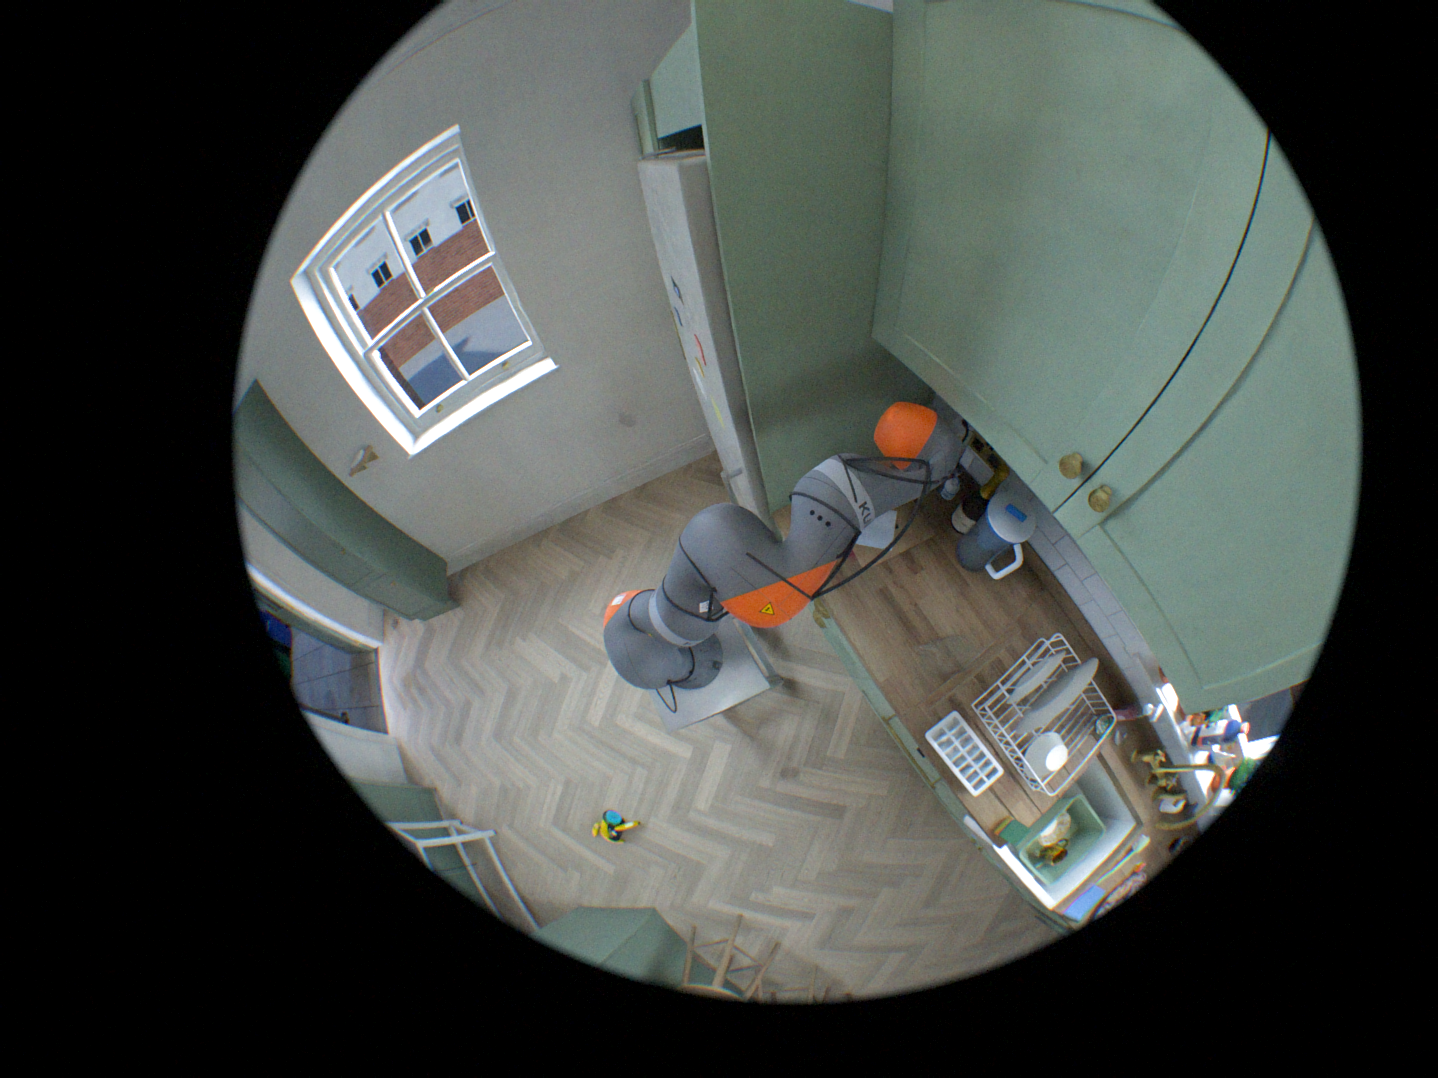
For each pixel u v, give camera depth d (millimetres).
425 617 1317
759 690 871
